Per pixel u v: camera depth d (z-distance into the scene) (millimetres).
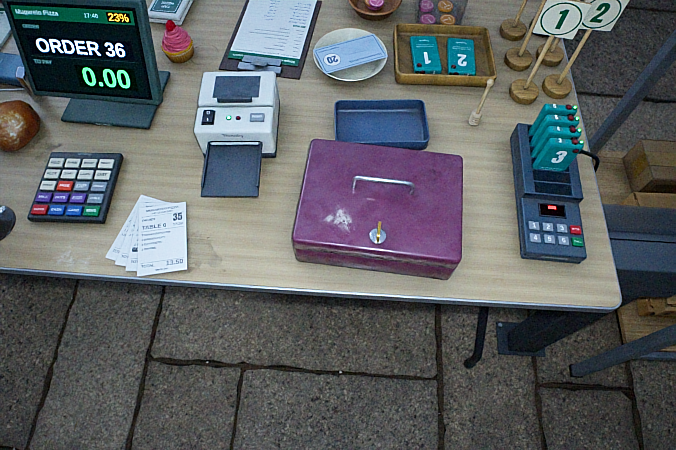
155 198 797
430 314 1478
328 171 727
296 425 1326
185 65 939
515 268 743
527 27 999
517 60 928
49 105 891
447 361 1411
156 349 1420
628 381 1384
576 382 1384
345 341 1438
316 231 680
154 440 1303
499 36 985
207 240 762
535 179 799
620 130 1822
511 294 723
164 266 733
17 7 724
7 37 977
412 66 934
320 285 728
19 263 740
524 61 927
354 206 699
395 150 747
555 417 1337
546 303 717
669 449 1295
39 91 820
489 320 1470
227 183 753
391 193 710
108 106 874
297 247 693
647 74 1097
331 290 725
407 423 1331
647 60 2005
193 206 790
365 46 934
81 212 764
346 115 878
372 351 1424
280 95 903
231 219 779
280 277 733
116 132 861
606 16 755
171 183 811
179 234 759
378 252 670
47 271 736
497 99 904
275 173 821
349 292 724
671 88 1931
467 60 924
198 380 1380
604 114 1858
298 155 839
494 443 1306
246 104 786
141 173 820
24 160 832
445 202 704
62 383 1370
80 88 807
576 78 1946
